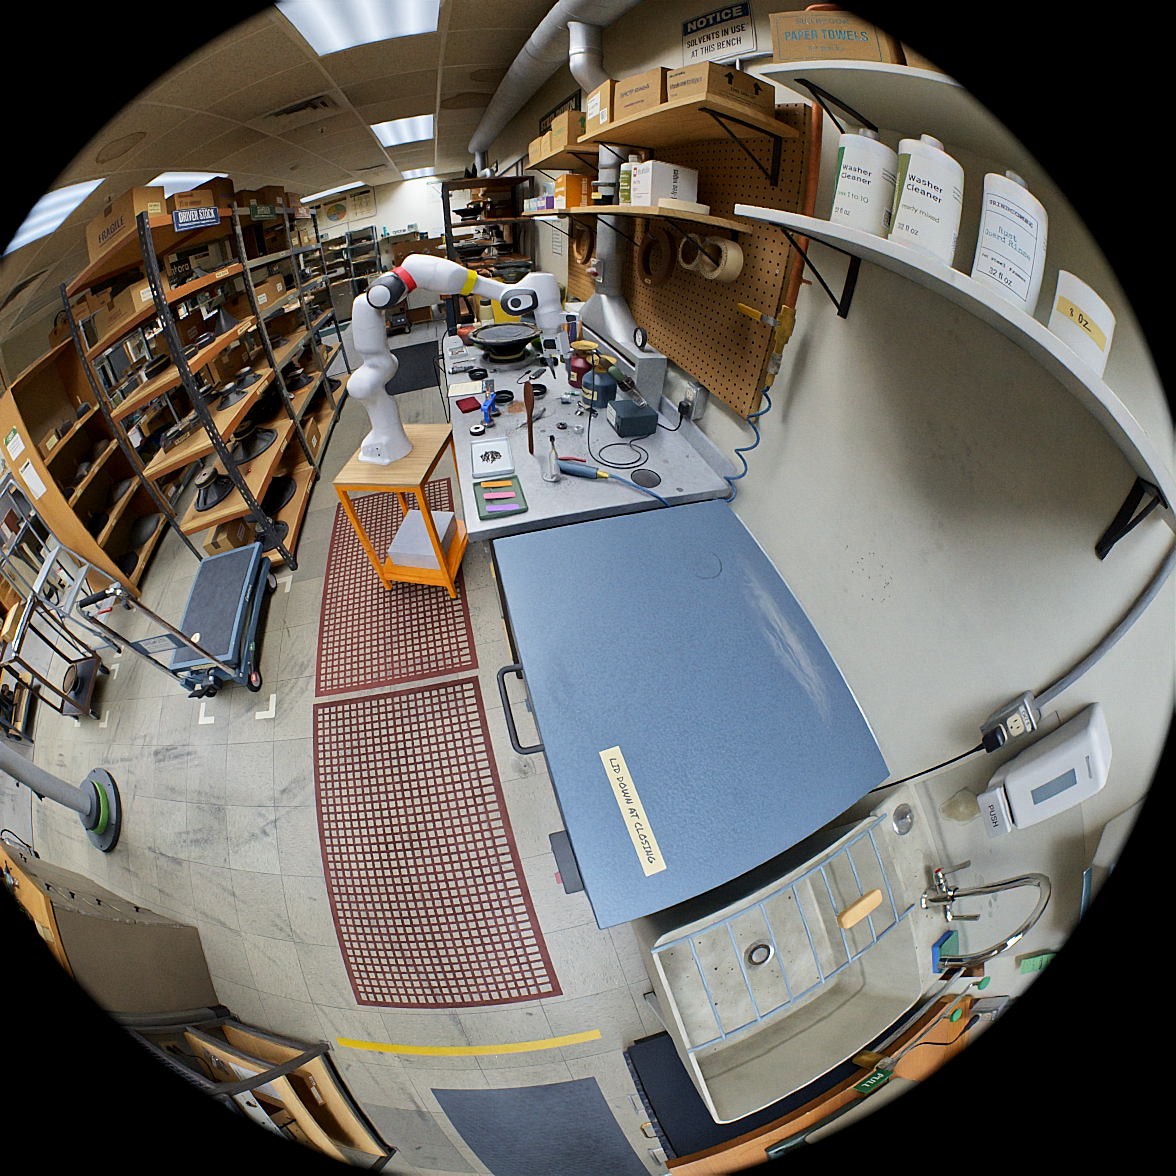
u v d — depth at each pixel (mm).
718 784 487
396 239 5339
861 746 493
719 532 811
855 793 442
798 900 384
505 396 1275
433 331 4684
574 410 1212
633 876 409
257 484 1642
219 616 1369
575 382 1307
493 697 1524
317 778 1250
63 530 1115
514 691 1542
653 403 1191
